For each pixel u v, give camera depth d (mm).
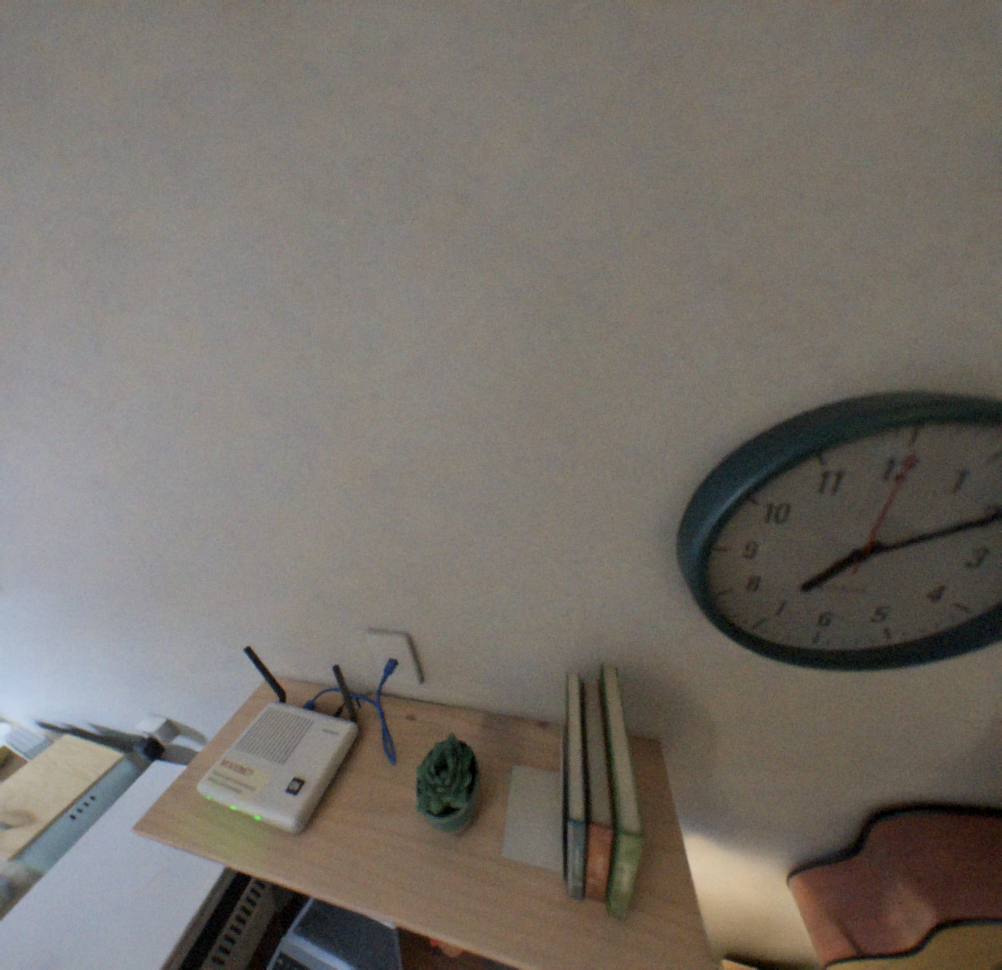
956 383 217
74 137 262
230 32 214
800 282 211
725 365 240
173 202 269
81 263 311
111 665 756
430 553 386
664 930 308
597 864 286
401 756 466
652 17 175
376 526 385
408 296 264
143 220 280
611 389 263
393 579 420
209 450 385
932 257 194
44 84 249
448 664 479
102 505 480
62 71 243
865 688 344
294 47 210
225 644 594
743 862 560
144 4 216
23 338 367
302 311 287
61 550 564
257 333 305
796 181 191
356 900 344
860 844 446
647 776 418
